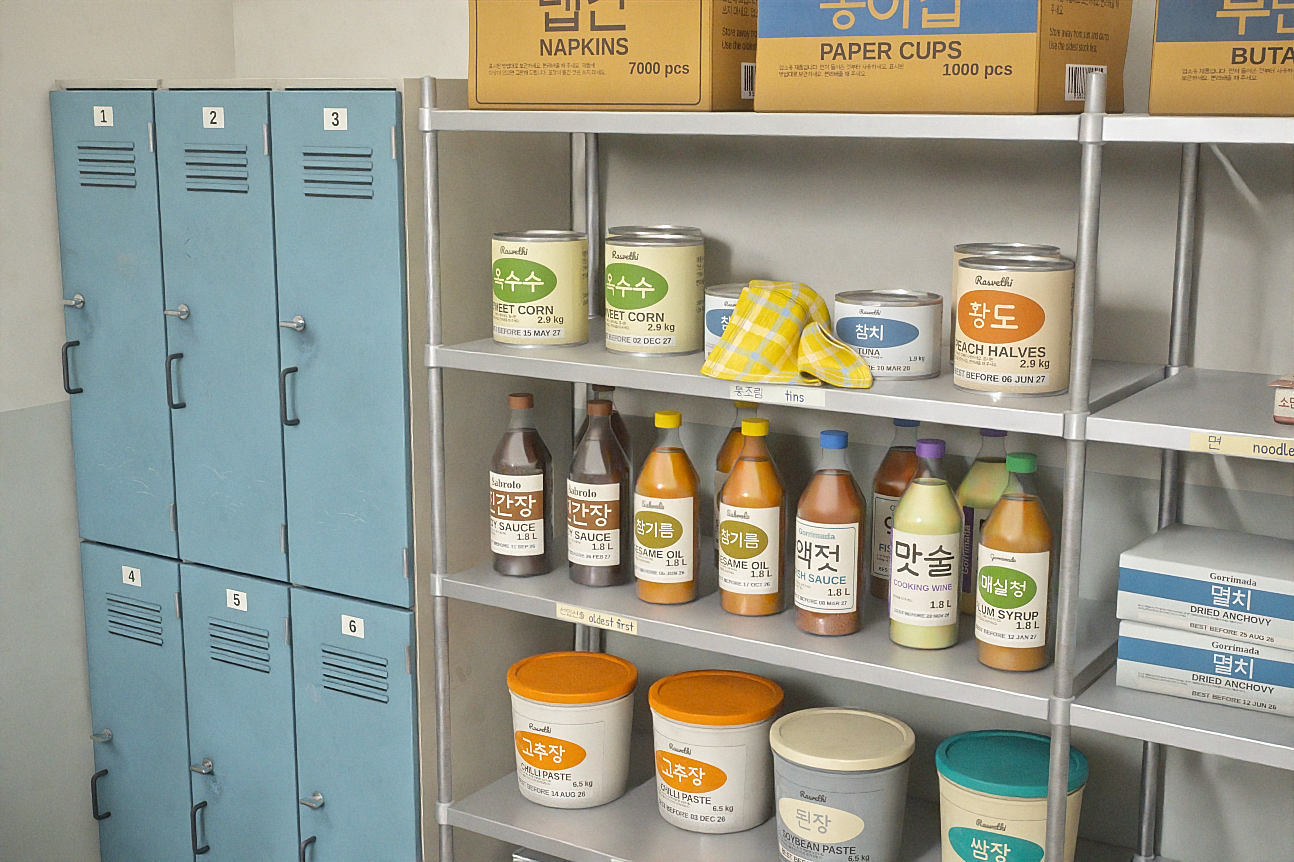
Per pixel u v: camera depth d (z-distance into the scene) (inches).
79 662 129.57
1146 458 100.91
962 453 107.34
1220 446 79.32
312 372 111.14
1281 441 77.76
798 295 95.65
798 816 99.85
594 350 103.72
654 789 113.69
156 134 115.43
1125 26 92.46
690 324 101.62
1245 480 97.95
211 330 115.69
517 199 114.80
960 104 85.62
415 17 125.42
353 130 105.70
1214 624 84.98
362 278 107.36
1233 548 88.36
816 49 89.81
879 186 107.37
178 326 117.42
